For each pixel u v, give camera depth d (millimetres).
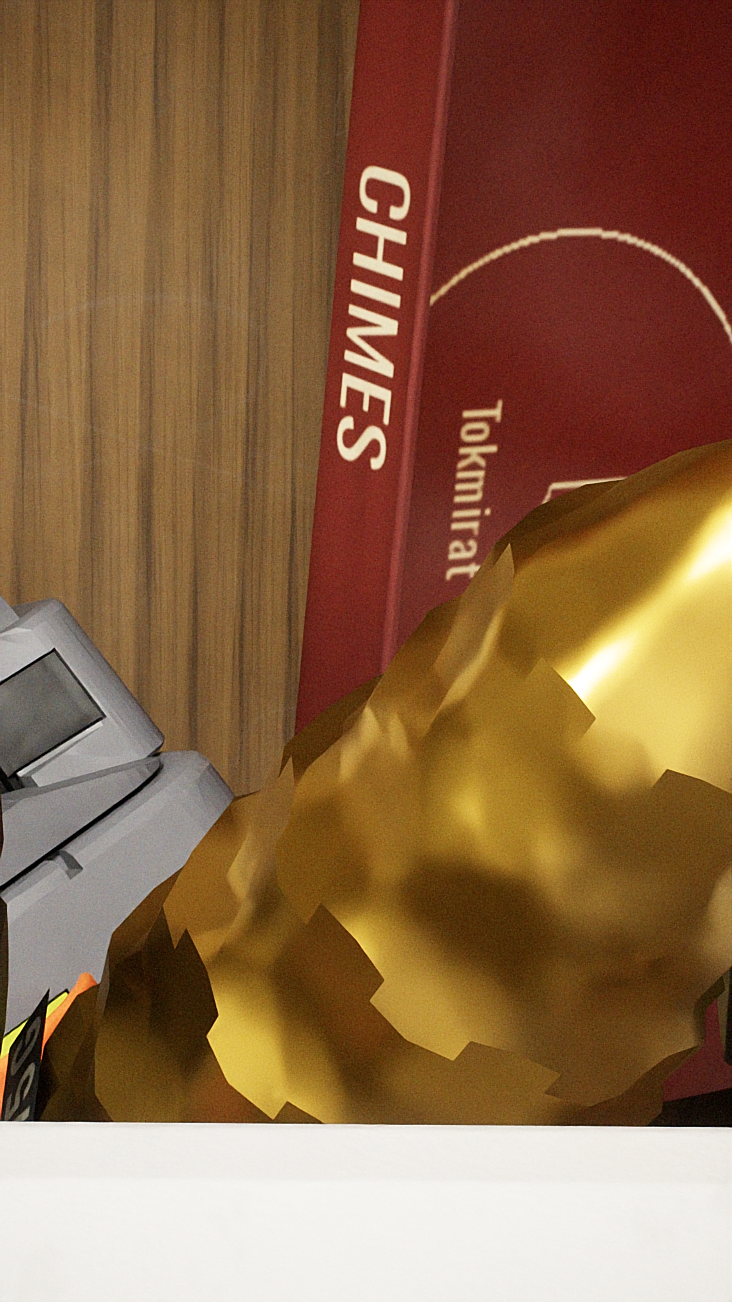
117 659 463
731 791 151
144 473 456
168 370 453
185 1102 168
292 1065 164
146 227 444
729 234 418
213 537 466
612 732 151
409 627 407
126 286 445
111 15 431
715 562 150
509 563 157
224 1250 129
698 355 421
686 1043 165
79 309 442
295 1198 132
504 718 154
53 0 426
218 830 173
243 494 467
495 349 402
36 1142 136
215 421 460
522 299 402
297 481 471
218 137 446
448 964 159
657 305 415
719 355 424
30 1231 130
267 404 464
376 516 405
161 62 438
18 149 429
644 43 401
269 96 449
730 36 409
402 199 394
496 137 392
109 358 447
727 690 150
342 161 459
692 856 154
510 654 154
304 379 467
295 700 483
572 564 154
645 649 151
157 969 172
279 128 452
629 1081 164
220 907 169
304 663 423
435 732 157
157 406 454
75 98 432
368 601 409
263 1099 165
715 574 150
